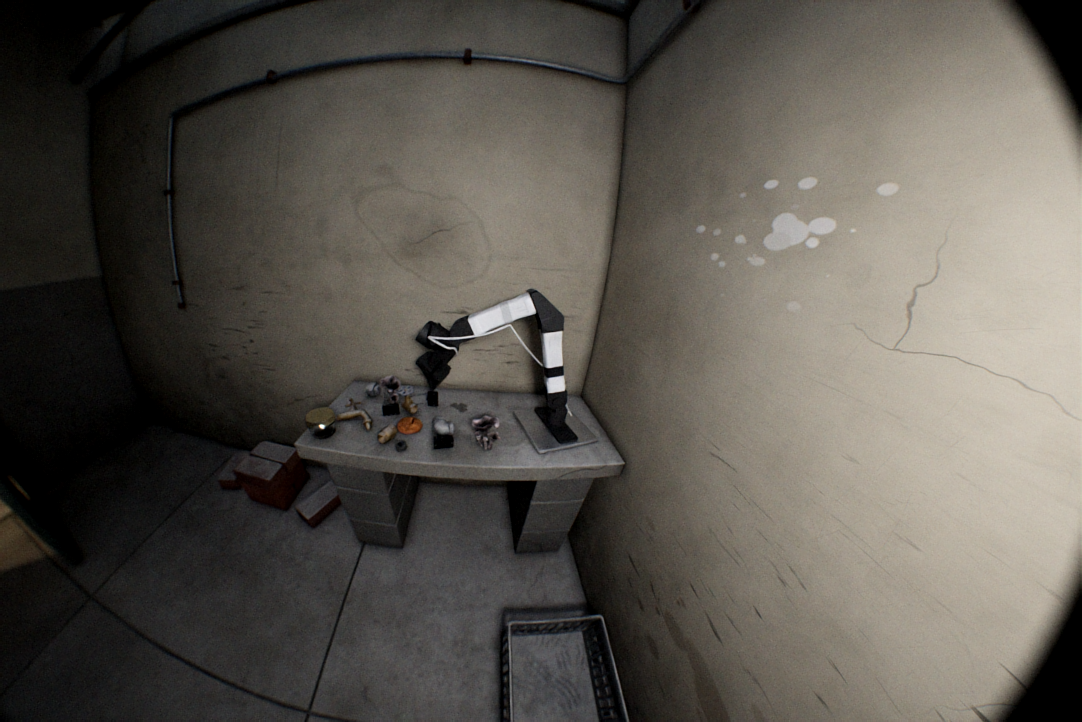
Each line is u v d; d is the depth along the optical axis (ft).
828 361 0.640
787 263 0.827
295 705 0.860
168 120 1.539
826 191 0.565
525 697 1.288
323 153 2.193
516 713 1.148
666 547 1.416
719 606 0.836
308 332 2.967
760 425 0.957
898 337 0.364
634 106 1.967
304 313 2.872
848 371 0.551
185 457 2.984
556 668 1.548
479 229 2.676
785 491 0.738
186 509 2.178
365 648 1.553
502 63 1.948
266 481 2.620
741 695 0.442
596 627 1.896
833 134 0.452
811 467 0.646
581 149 2.371
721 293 1.282
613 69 1.964
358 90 1.947
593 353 3.201
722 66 0.865
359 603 1.994
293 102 1.880
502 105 2.157
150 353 2.826
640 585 1.536
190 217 2.177
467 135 2.276
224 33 1.227
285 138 2.046
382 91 1.988
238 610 1.420
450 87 2.041
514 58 1.863
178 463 2.803
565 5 1.609
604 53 1.880
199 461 3.046
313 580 2.083
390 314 2.962
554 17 1.689
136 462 2.365
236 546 2.078
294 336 2.971
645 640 1.230
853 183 0.442
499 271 2.858
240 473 2.576
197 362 2.983
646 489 1.820
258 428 3.504
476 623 2.011
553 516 2.613
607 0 1.495
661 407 1.819
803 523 0.606
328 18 1.474
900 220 0.309
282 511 2.832
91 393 2.008
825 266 0.637
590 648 1.651
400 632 1.796
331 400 3.350
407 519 3.121
